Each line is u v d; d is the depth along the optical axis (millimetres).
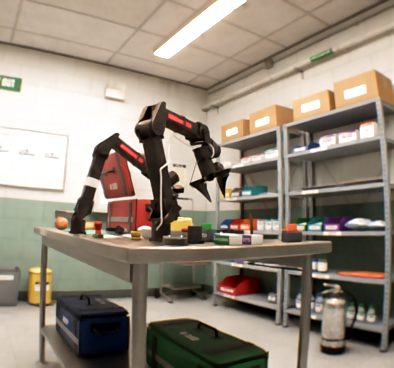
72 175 3990
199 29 3389
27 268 3584
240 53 3974
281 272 2987
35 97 3908
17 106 3789
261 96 4082
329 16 3055
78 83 4185
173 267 4437
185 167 4745
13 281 3216
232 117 4533
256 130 3569
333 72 3174
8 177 3609
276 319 2923
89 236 1252
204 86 5030
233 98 4558
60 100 4046
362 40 2799
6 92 3748
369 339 2296
